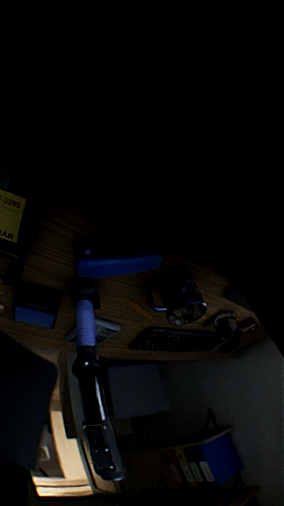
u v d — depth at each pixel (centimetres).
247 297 36.3
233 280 53.7
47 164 20.0
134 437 153.1
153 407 122.9
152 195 21.5
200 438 95.2
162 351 73.1
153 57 15.4
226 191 33.5
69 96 15.2
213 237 36.7
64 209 25.7
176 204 21.9
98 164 23.4
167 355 77.9
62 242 29.2
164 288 40.5
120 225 31.3
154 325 56.8
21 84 10.8
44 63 10.4
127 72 16.0
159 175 26.7
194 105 21.7
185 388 140.2
